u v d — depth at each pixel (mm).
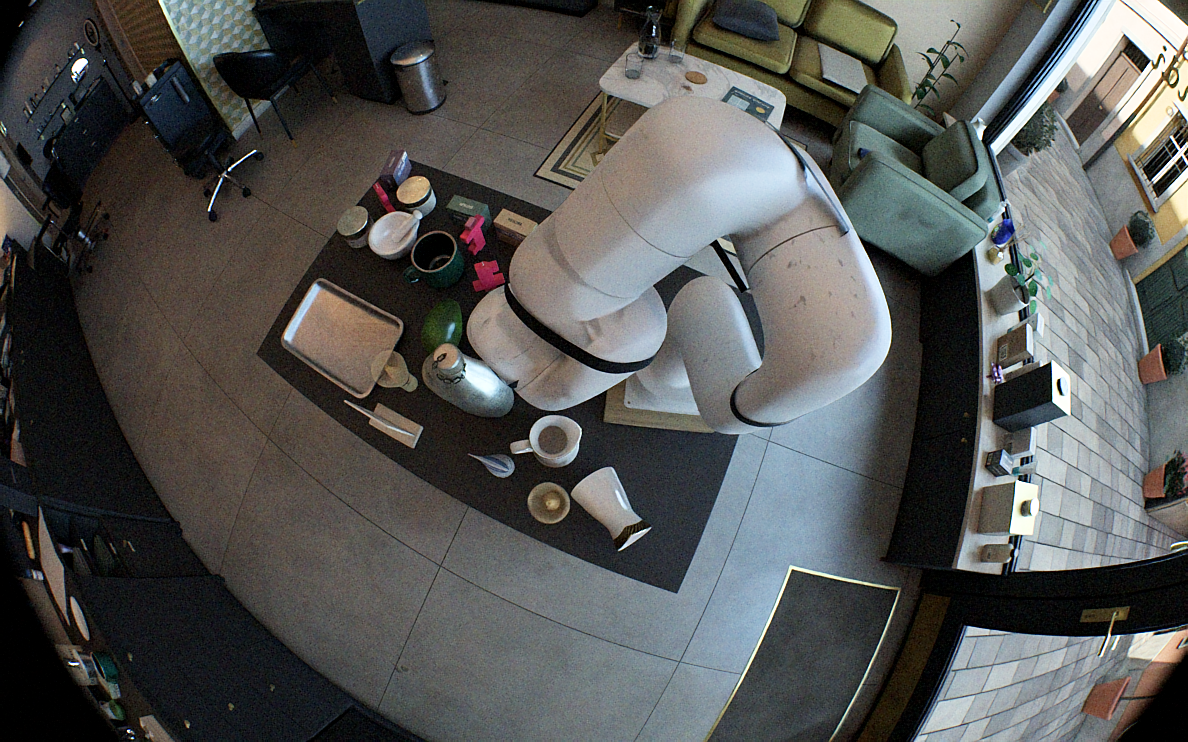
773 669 1053
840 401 1532
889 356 1641
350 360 632
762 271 234
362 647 941
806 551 1268
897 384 1587
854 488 1381
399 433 587
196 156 1263
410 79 1752
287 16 1549
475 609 1091
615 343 267
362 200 777
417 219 690
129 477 782
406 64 1659
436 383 502
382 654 947
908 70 2074
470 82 2127
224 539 979
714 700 996
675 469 623
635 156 193
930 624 993
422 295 702
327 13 1405
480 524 1225
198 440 1125
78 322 1078
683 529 583
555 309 265
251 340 1364
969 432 1115
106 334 1160
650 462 624
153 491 927
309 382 607
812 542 1284
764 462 1407
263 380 1305
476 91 2091
